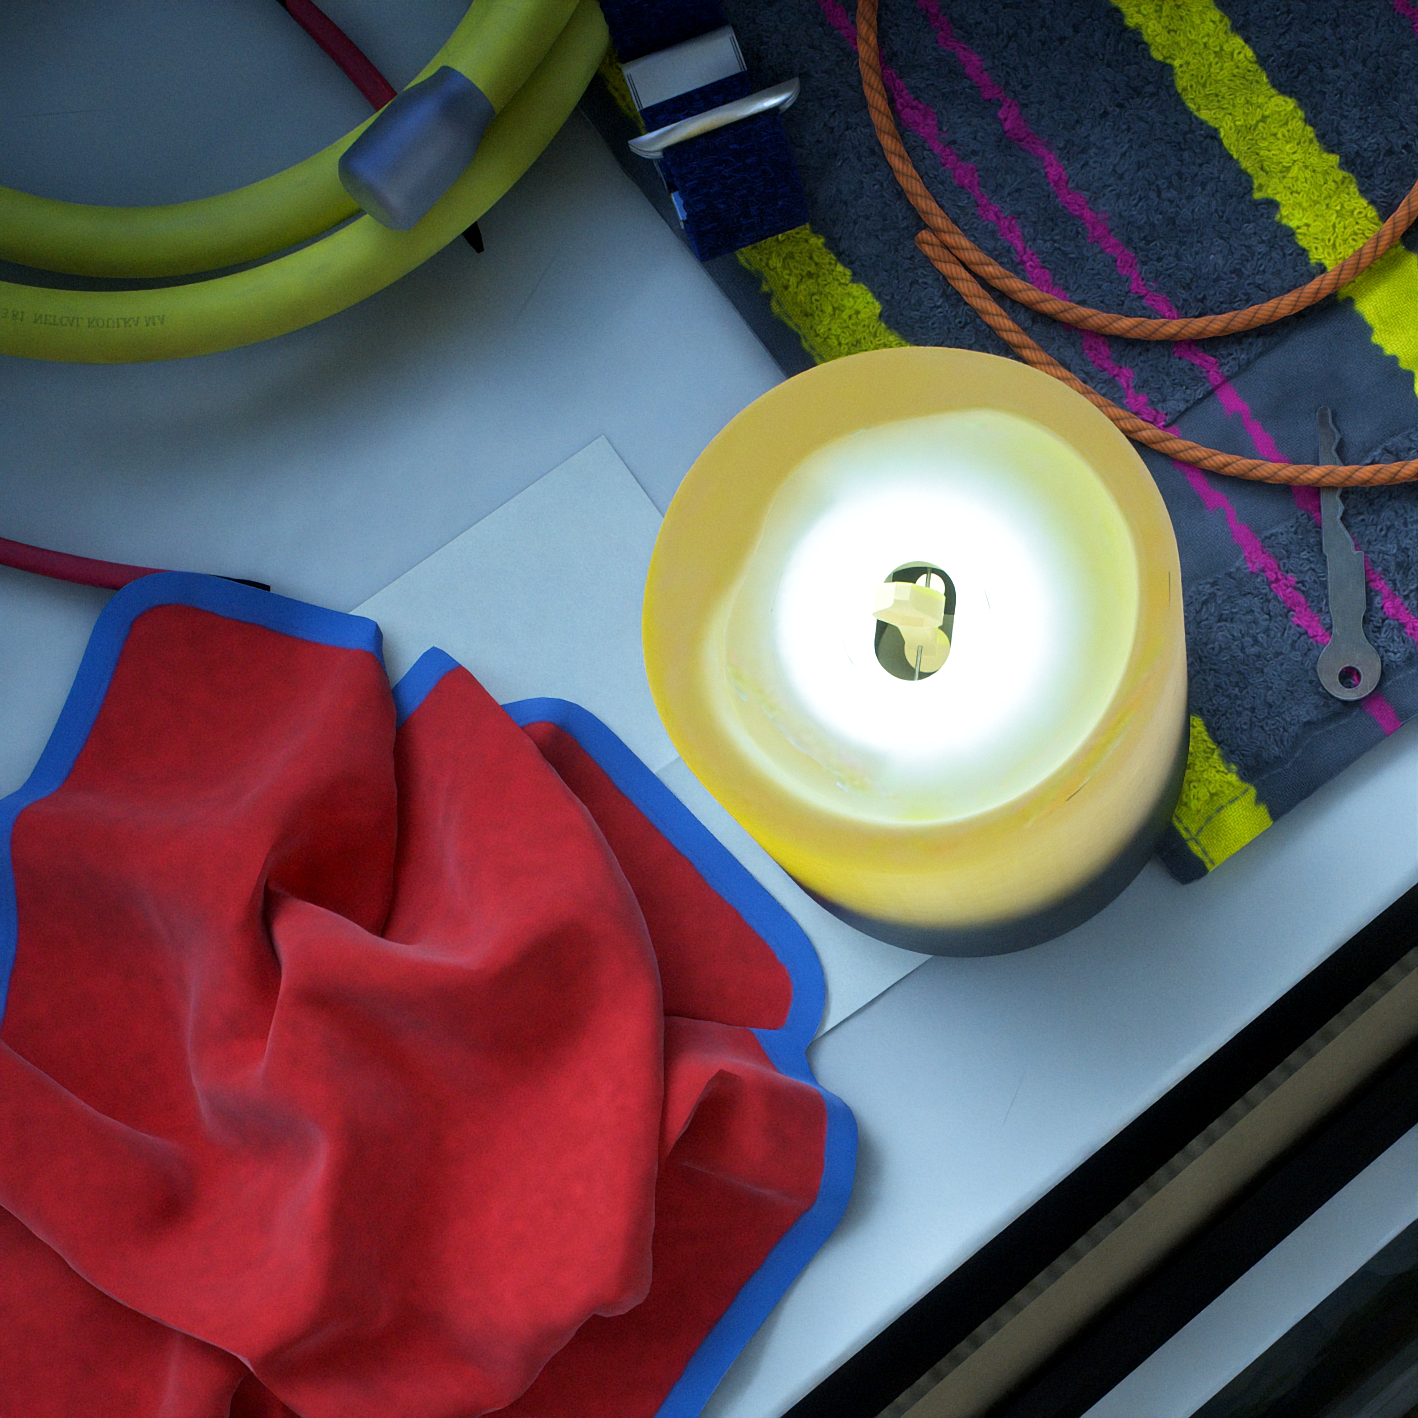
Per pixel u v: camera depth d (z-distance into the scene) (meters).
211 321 0.743
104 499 0.768
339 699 0.753
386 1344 0.736
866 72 0.765
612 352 0.770
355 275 0.748
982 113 0.769
